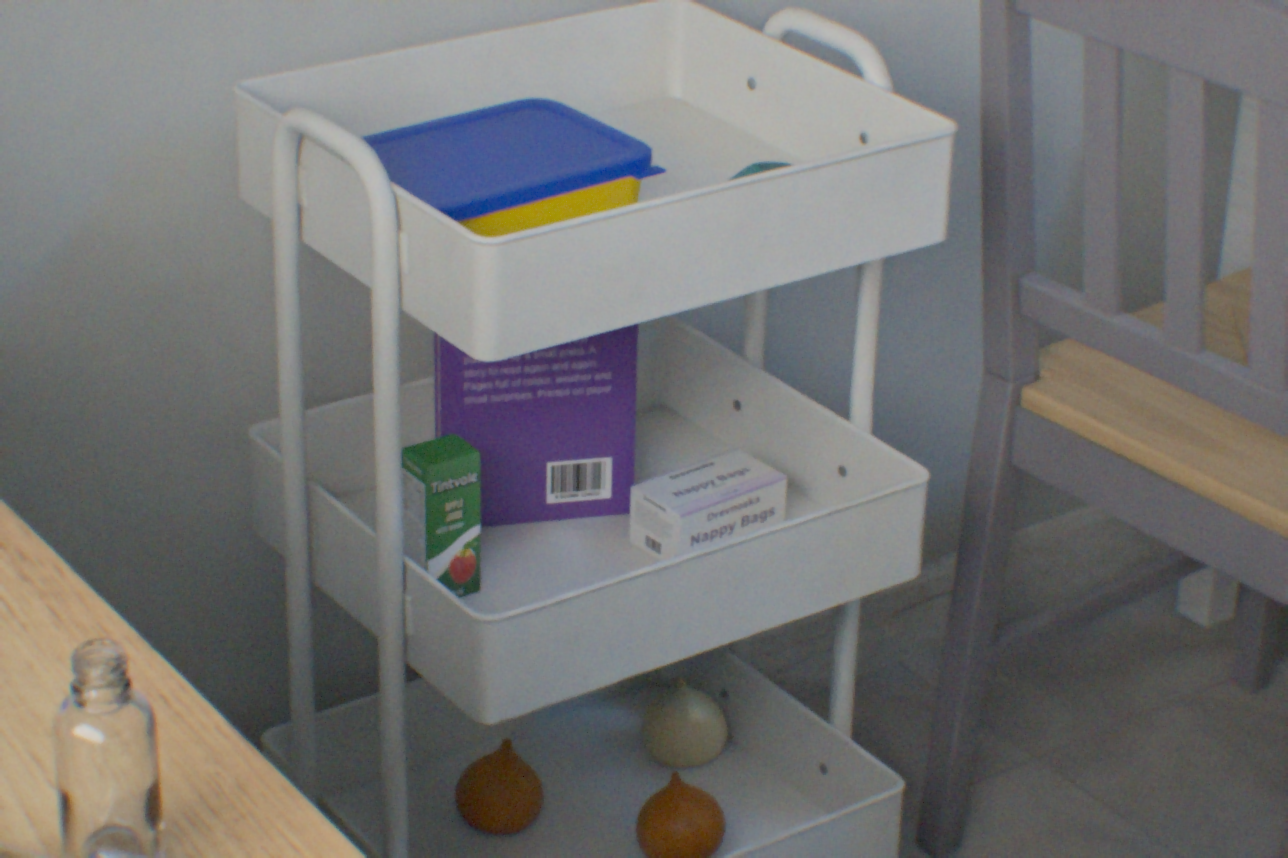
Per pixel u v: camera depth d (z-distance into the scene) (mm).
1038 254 2704
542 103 2073
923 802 2487
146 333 2151
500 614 1923
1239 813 2567
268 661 2344
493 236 1928
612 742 2448
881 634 2763
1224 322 2422
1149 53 2037
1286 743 2674
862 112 2089
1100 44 2080
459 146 1995
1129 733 2683
